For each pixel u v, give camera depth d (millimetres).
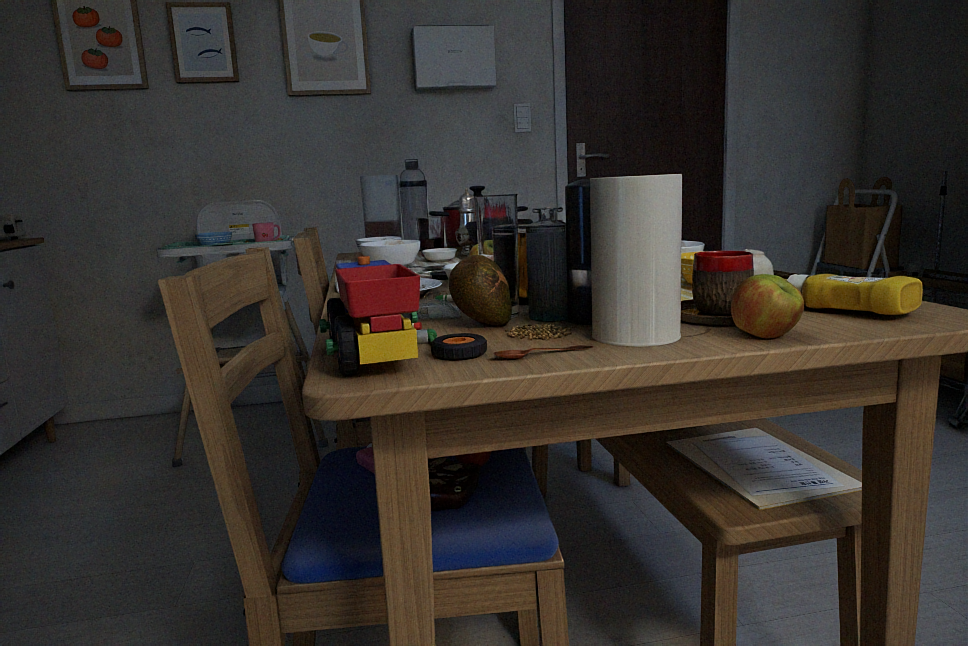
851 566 1036
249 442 2513
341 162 2853
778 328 702
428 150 2913
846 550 1043
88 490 2163
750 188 3235
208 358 787
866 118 3271
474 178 2973
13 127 2598
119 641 1414
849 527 1029
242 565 839
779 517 933
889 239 2922
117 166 2693
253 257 1101
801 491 992
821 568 1550
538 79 2945
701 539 1035
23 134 2609
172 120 2699
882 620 860
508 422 707
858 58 3214
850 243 2999
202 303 801
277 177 2816
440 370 662
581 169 3055
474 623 1416
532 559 874
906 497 821
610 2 2944
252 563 839
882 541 843
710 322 791
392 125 2865
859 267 2947
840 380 776
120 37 2593
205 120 2722
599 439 1444
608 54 2985
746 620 1383
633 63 3014
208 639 1406
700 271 821
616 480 2018
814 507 956
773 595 1460
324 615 867
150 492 2126
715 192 3206
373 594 868
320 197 2864
